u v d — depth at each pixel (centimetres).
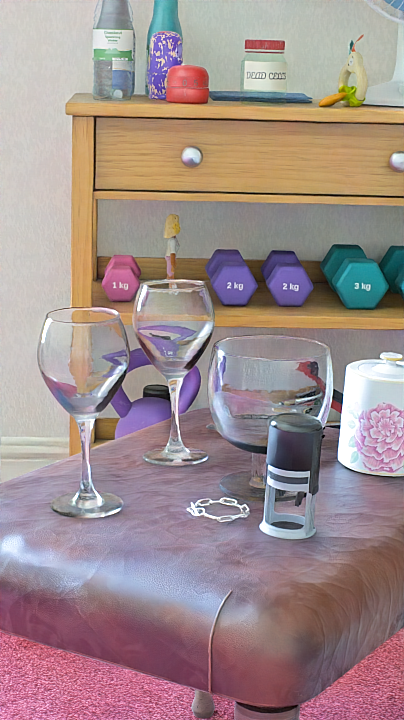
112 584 134.4
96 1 258.7
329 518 148.8
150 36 246.2
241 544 140.3
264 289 259.1
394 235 270.3
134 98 243.1
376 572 139.3
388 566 141.4
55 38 259.8
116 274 241.8
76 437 238.3
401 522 149.6
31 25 259.1
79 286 232.9
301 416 143.3
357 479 161.7
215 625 128.2
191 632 129.2
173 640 130.2
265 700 126.9
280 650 125.8
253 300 248.2
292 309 241.2
